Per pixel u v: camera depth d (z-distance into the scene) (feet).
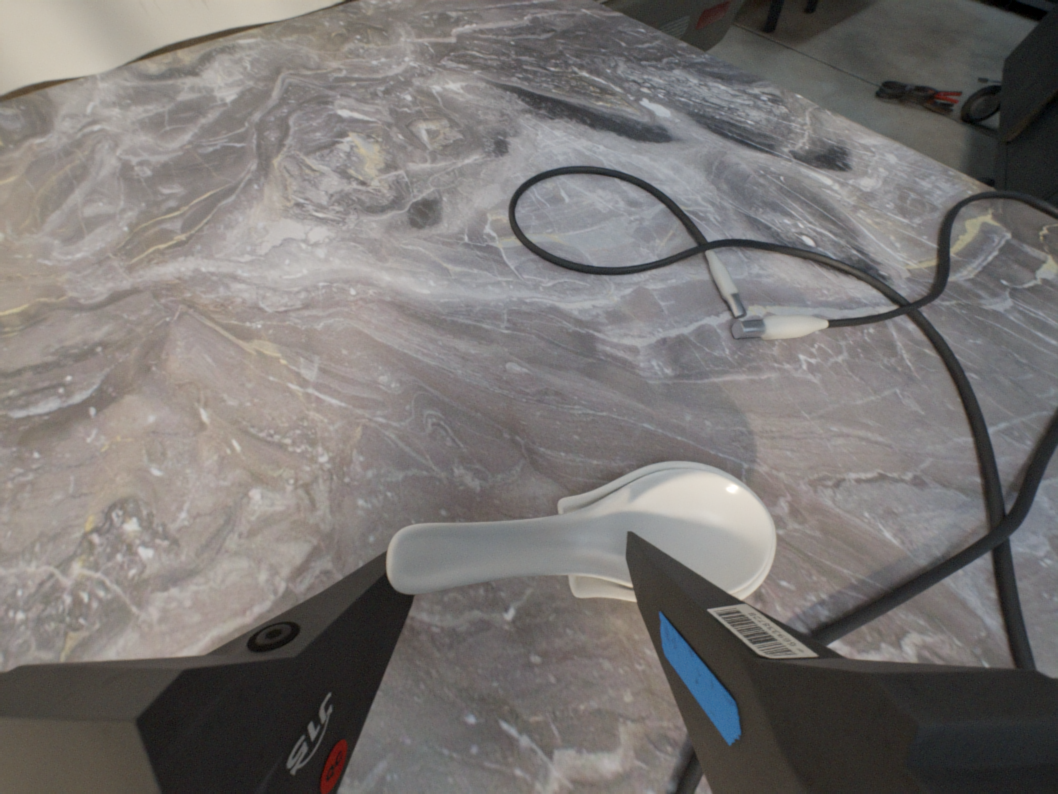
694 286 0.665
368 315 0.618
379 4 1.186
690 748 0.379
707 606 0.251
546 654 0.412
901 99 5.600
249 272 0.655
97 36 0.921
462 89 0.954
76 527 0.458
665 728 0.385
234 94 0.921
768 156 0.855
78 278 0.640
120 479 0.487
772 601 0.441
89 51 0.924
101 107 0.884
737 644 0.214
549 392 0.561
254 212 0.725
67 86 0.925
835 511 0.491
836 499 0.499
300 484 0.490
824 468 0.518
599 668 0.408
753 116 0.932
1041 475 0.503
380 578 0.290
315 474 0.496
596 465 0.512
